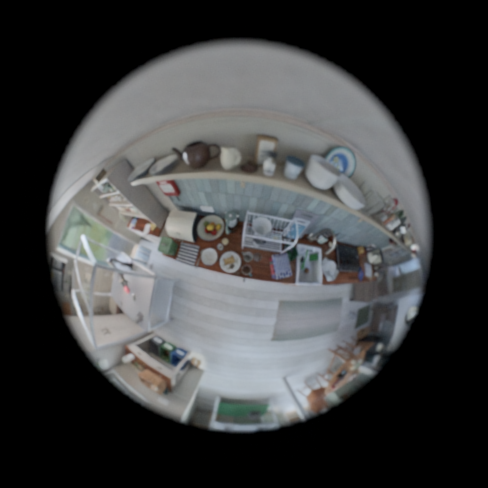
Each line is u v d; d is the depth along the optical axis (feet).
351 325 3.466
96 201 2.191
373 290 2.721
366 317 3.246
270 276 3.032
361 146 0.436
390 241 1.388
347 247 3.143
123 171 1.458
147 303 2.883
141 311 2.664
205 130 1.186
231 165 1.256
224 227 3.716
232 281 5.643
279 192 2.229
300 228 3.039
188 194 2.848
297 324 4.387
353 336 2.827
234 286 5.526
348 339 2.903
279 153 1.412
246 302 5.150
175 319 4.472
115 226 3.981
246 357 3.603
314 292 5.176
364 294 3.269
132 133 0.597
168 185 2.330
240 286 5.529
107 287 2.993
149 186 2.597
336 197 1.206
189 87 0.210
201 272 5.812
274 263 2.982
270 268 3.135
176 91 0.208
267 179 1.269
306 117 0.597
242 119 0.977
